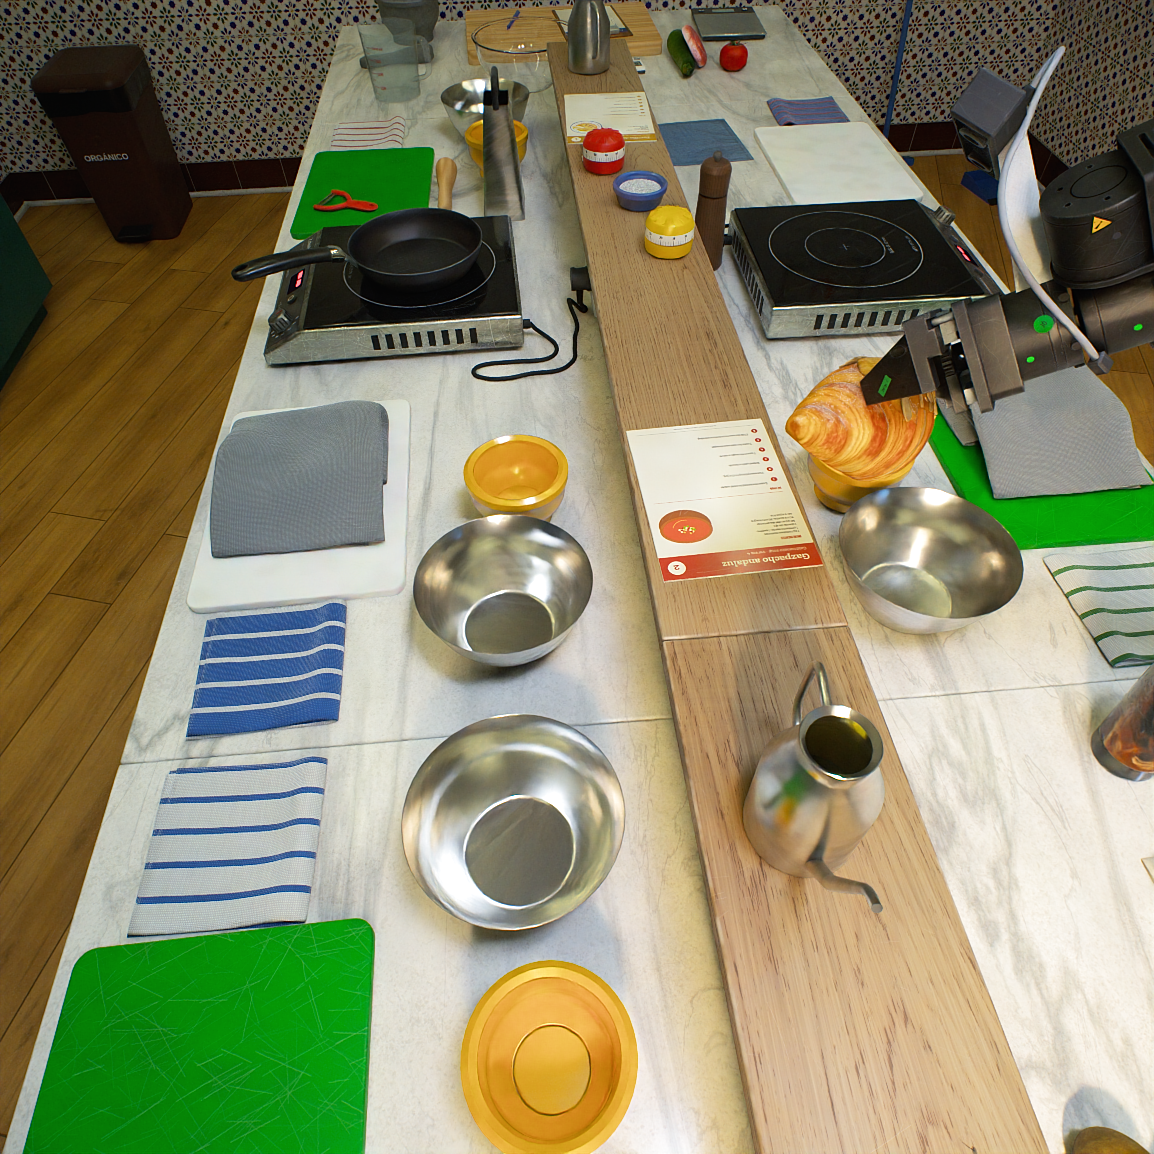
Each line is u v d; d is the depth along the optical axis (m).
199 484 2.314
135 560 2.130
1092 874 0.678
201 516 0.970
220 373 2.657
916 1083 0.471
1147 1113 0.570
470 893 0.664
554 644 0.766
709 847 0.563
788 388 1.109
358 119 1.737
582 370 1.144
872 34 3.230
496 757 0.714
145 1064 0.591
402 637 0.849
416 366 1.158
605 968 0.638
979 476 0.973
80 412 2.538
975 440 0.996
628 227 1.134
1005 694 0.792
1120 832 0.701
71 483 2.327
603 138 1.208
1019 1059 0.593
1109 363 0.478
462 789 0.705
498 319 1.127
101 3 2.938
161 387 2.613
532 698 0.799
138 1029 0.606
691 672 0.656
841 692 0.641
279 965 0.633
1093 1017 0.610
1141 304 0.455
